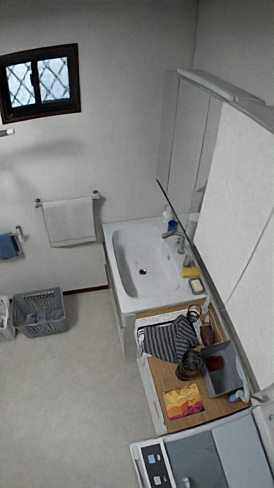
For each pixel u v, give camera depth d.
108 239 1.841
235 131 0.660
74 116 1.324
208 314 1.507
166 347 1.340
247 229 0.704
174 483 0.733
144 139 1.529
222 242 0.862
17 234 1.738
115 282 1.601
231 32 0.804
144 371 1.968
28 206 1.690
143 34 1.043
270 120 0.586
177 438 0.883
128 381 1.969
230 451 0.810
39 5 0.806
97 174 1.643
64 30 0.948
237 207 0.736
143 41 1.074
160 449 0.838
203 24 0.969
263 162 0.576
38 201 1.658
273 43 0.621
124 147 1.543
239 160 0.677
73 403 1.821
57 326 2.216
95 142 1.475
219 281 0.922
